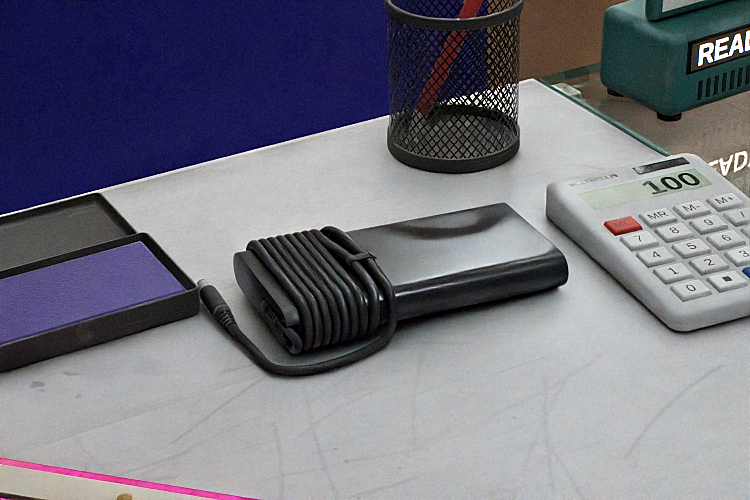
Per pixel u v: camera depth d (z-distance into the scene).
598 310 0.821
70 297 0.817
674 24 1.001
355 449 0.722
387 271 0.811
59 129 2.111
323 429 0.736
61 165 2.135
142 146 2.184
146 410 0.752
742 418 0.736
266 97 2.250
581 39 3.234
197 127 2.215
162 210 0.928
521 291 0.824
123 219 0.901
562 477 0.701
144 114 2.165
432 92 0.979
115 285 0.826
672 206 0.881
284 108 2.273
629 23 1.014
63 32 2.055
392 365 0.781
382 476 0.705
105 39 2.089
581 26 3.221
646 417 0.739
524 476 0.702
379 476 0.705
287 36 2.225
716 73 1.017
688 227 0.863
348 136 1.009
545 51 3.262
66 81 2.087
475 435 0.730
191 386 0.769
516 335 0.802
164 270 0.839
